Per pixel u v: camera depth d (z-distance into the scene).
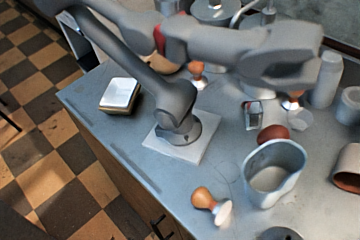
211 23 0.789
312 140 0.722
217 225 0.623
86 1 0.559
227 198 0.614
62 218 1.668
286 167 0.666
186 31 0.506
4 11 3.519
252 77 0.481
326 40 0.775
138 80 0.670
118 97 0.881
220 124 0.794
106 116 0.873
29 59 2.755
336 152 0.691
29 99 2.380
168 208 0.663
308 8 0.761
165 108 0.657
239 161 0.714
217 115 0.800
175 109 0.662
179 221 0.644
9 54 2.867
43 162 1.946
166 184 0.703
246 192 0.627
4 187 1.861
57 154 1.972
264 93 0.807
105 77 0.990
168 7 0.891
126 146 0.792
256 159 0.630
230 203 0.617
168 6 0.888
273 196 0.572
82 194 1.750
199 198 0.621
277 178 0.667
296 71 0.471
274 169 0.683
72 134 2.068
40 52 2.803
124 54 0.644
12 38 3.061
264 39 0.465
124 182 1.024
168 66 0.920
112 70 1.008
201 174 0.706
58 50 2.777
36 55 2.780
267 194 0.557
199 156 0.725
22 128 2.178
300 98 0.793
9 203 1.779
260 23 0.732
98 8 0.559
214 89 0.881
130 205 1.511
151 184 0.708
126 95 0.885
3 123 2.244
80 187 1.783
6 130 2.190
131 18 0.551
